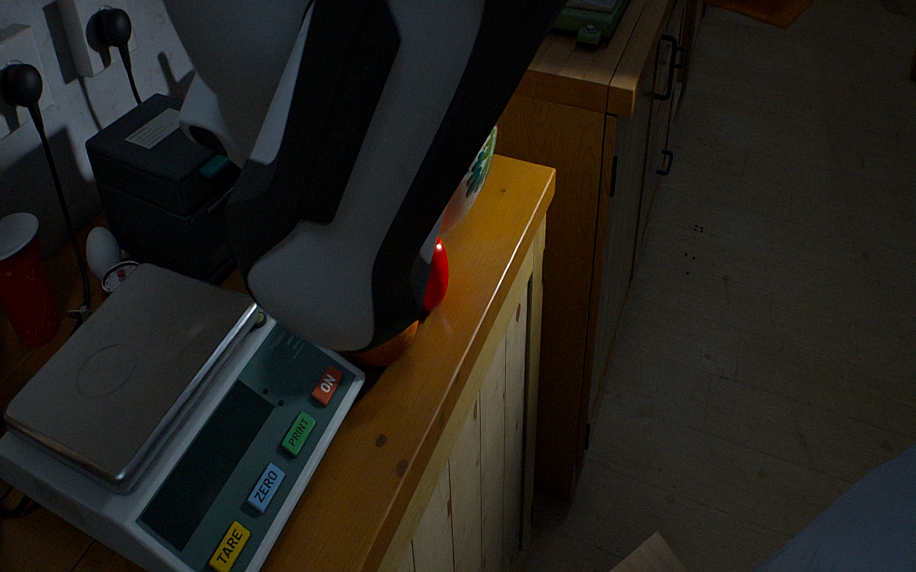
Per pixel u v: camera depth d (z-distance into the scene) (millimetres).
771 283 2070
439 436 678
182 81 1042
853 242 2202
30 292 708
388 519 587
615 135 1089
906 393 1735
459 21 161
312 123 202
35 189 829
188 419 571
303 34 301
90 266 795
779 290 2046
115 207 804
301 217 241
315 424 605
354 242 244
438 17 161
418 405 666
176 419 552
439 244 724
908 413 1688
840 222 2282
